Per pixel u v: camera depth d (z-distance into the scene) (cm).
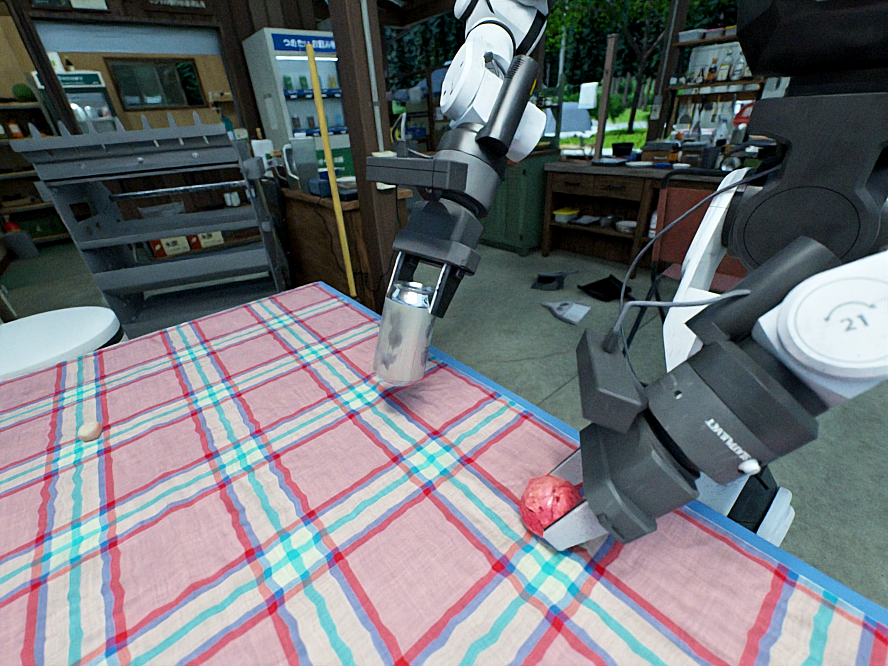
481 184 42.4
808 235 33.8
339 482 42.7
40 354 76.2
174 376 63.5
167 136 126.9
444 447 46.2
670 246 152.4
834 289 21.2
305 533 37.3
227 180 394.1
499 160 43.1
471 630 29.5
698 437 25.6
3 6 376.1
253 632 30.2
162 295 187.2
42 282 338.8
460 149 41.8
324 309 83.2
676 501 27.4
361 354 66.1
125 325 157.2
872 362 19.7
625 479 28.2
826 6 27.0
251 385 60.0
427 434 48.4
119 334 91.6
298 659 28.5
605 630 28.9
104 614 31.9
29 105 408.6
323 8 601.7
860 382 21.4
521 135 45.0
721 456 25.2
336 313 81.0
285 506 40.3
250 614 31.4
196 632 30.2
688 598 30.4
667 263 262.5
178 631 30.5
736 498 40.4
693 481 28.6
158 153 133.4
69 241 478.5
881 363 19.4
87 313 92.5
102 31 309.1
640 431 29.4
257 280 198.1
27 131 442.8
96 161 129.0
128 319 162.5
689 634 28.3
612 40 614.4
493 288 263.6
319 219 181.0
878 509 107.6
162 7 315.2
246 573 34.3
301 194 182.6
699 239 41.3
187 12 326.3
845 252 32.3
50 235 461.2
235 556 35.8
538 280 265.0
